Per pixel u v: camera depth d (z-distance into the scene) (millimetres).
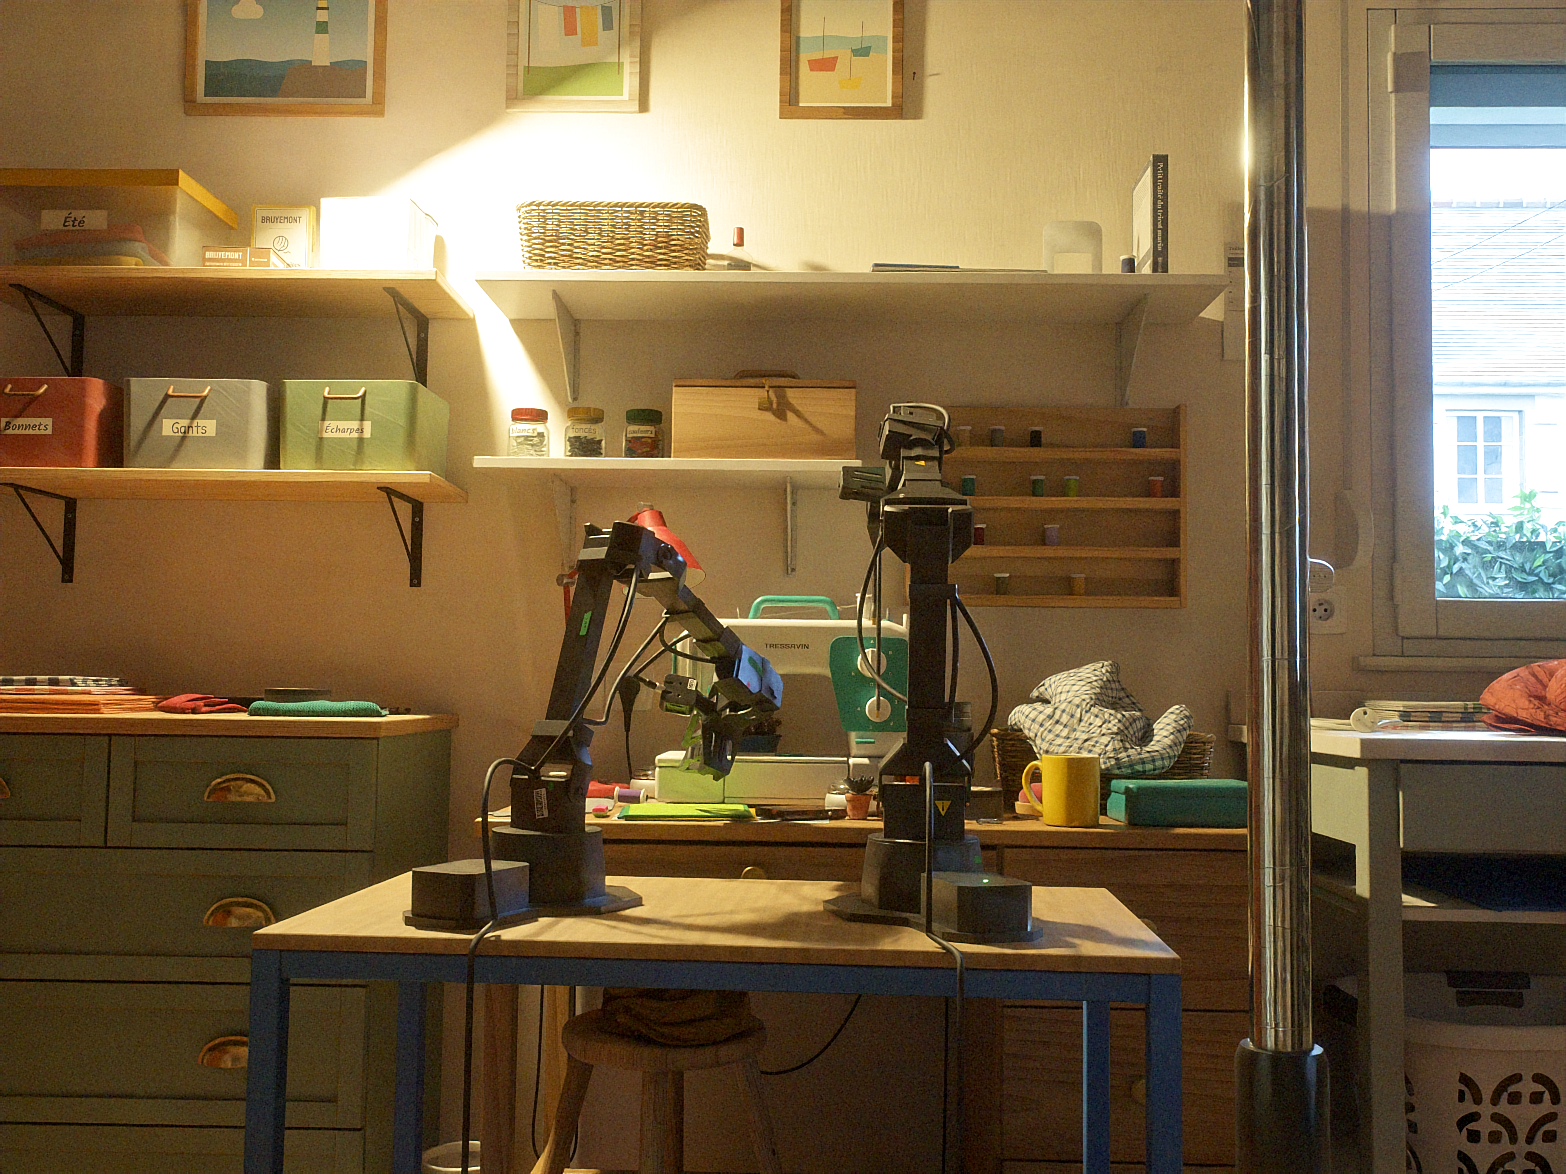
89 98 2650
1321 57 2593
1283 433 592
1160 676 2533
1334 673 2525
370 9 2639
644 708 2545
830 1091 2504
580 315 2568
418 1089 1851
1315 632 2522
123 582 2593
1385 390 2553
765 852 1970
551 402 2592
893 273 2337
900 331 2583
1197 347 2567
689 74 2623
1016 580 2543
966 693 2540
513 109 2613
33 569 2599
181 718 2102
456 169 2624
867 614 2310
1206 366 2565
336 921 1496
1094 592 2538
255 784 2093
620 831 1969
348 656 2574
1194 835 1948
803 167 2607
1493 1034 2003
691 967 1395
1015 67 2608
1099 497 2500
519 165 2621
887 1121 2498
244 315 2601
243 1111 2078
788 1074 2508
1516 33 2568
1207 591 2540
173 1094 2090
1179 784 2009
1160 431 2553
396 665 2570
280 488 2418
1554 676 2053
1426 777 1917
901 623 2551
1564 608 2504
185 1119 2079
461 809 2551
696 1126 2506
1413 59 2570
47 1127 2084
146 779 2119
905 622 2247
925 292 2387
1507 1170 2089
